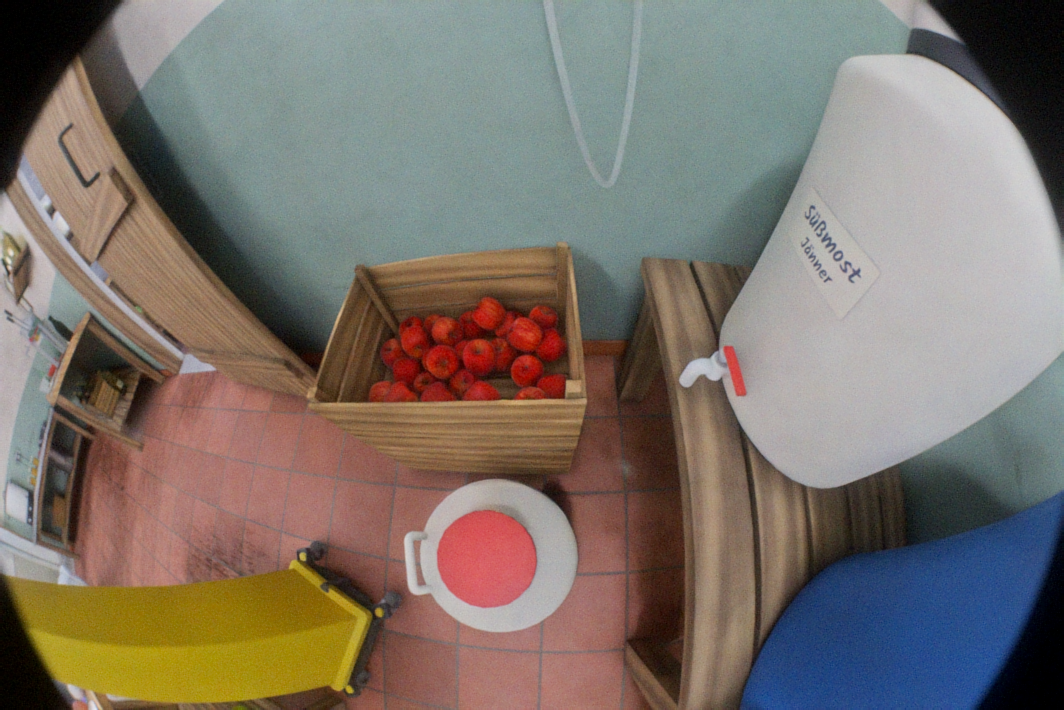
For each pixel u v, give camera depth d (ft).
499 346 2.476
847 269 0.584
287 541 2.858
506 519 1.597
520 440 2.103
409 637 2.389
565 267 2.144
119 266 1.294
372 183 1.763
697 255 2.248
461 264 2.211
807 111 0.942
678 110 1.253
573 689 2.067
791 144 1.198
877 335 0.541
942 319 0.305
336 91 1.117
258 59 0.724
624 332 3.268
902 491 1.022
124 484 3.225
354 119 1.317
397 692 2.080
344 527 2.938
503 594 1.414
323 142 1.409
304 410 3.646
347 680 1.830
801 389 0.924
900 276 0.403
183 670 0.517
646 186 1.773
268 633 1.228
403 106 1.301
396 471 3.201
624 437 3.175
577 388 1.517
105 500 2.998
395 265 2.185
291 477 3.229
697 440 1.407
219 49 0.505
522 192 1.898
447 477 3.139
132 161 0.754
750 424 1.288
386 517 2.977
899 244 0.370
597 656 2.214
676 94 1.164
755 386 1.195
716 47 0.827
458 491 1.960
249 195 1.607
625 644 2.231
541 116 1.407
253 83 0.856
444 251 2.372
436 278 2.331
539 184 1.838
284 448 3.415
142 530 2.766
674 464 2.990
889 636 0.298
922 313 0.366
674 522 2.729
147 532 2.761
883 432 0.633
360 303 2.245
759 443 1.267
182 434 3.675
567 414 1.683
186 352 4.675
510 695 2.076
